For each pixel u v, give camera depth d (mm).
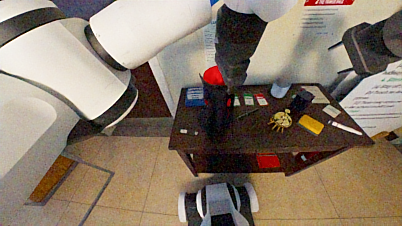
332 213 821
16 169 73
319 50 589
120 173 1188
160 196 1028
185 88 805
